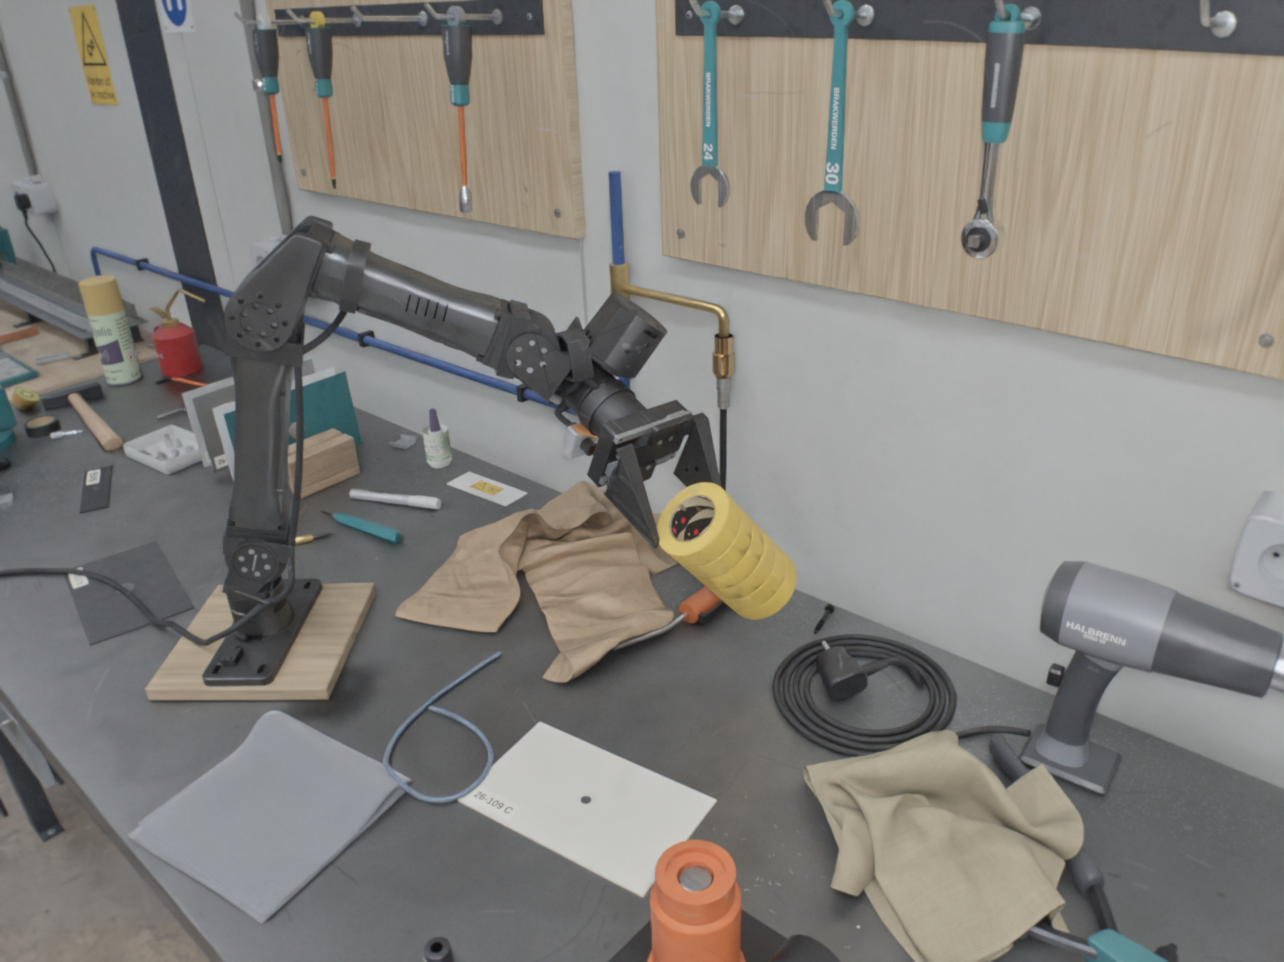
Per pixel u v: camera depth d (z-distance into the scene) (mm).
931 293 923
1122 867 773
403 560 1232
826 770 851
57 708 989
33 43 2176
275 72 1393
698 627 1087
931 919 715
